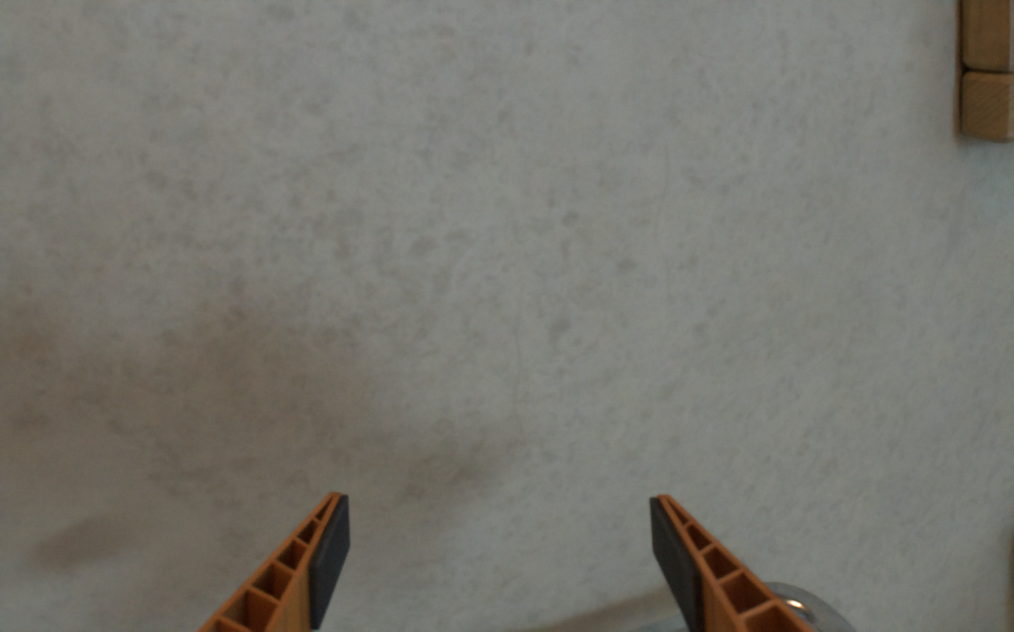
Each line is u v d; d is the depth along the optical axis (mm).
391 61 183
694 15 203
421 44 185
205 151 174
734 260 213
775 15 210
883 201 227
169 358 175
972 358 247
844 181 221
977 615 263
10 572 169
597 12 196
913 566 250
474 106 189
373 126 184
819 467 230
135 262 172
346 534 133
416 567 195
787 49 212
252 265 179
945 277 238
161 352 175
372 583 193
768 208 214
